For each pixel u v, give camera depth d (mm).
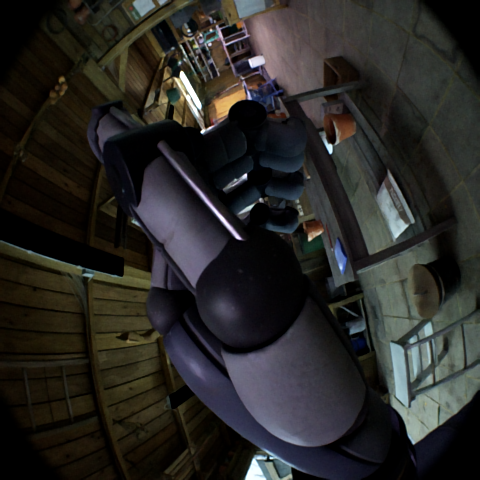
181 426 1478
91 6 753
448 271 623
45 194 981
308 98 1130
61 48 990
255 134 59
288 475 1642
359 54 914
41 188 940
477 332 412
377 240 1710
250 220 105
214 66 5604
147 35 2914
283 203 3552
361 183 1770
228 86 5585
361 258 765
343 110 1207
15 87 556
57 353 779
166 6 1170
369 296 2189
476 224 436
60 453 407
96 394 899
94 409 832
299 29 1559
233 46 5203
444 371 659
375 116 1107
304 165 1025
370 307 2195
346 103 1116
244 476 1351
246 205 97
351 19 751
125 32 1297
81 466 470
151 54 3169
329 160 941
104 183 1732
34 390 489
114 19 1094
